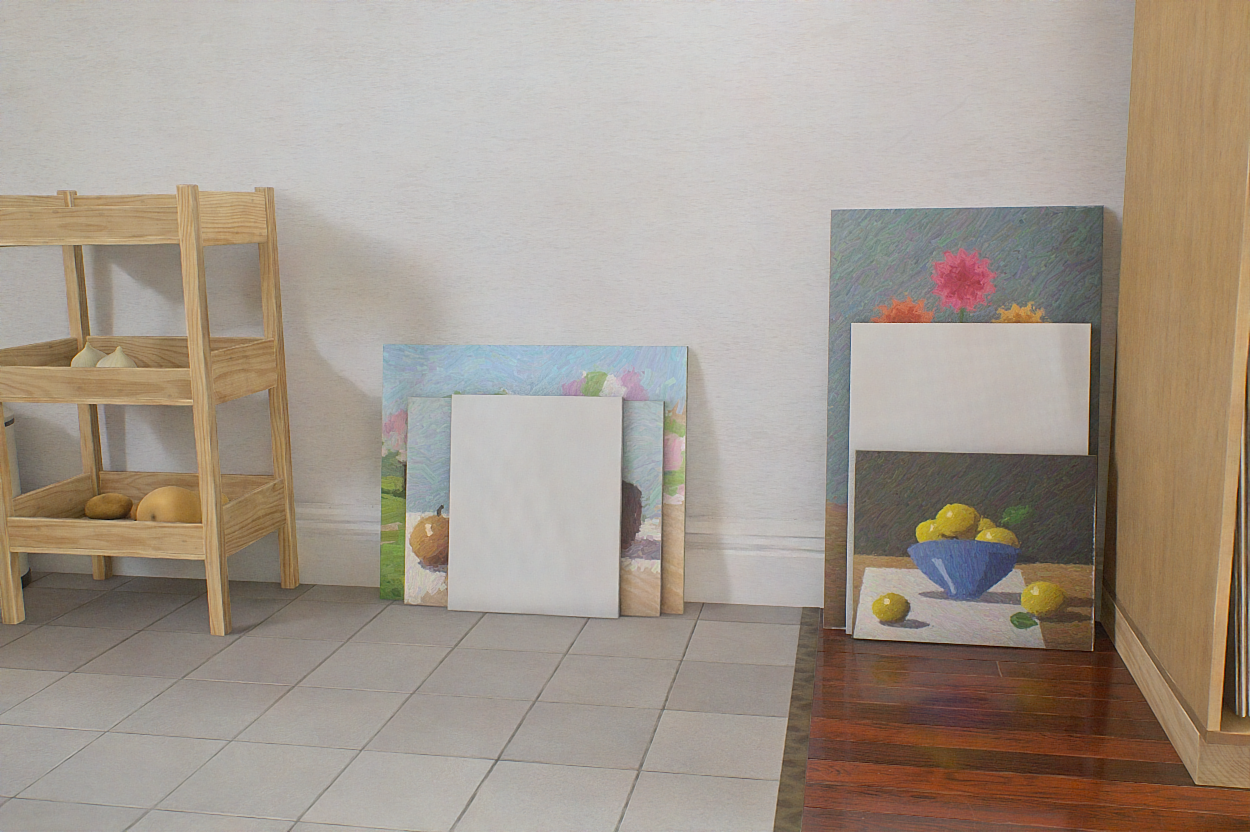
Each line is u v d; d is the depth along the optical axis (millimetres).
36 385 2126
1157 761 1612
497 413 2237
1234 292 1420
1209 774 1540
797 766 1606
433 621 2198
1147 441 1823
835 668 1947
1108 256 2060
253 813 1506
